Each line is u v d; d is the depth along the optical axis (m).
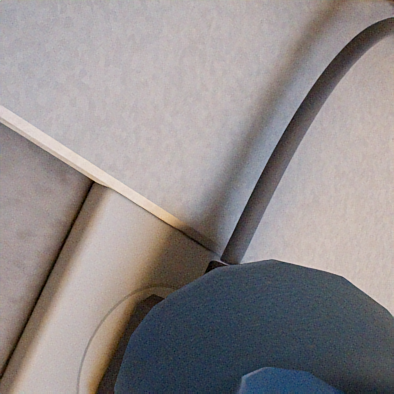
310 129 0.322
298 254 0.332
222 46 0.283
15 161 0.254
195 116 0.281
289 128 0.296
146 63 0.263
